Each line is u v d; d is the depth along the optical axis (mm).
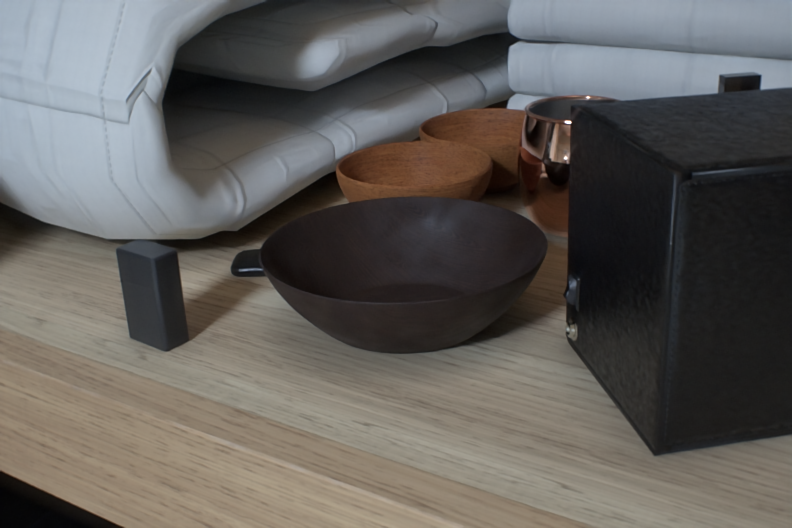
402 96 938
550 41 944
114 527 1253
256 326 640
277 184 772
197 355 607
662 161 445
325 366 587
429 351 599
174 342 615
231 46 834
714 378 471
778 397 482
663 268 450
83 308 677
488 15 997
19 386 608
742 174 434
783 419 488
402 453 500
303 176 794
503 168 821
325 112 876
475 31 984
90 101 651
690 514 444
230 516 535
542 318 633
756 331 465
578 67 905
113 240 796
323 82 820
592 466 482
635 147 468
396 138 902
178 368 592
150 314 607
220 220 723
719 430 484
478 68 1053
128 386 572
